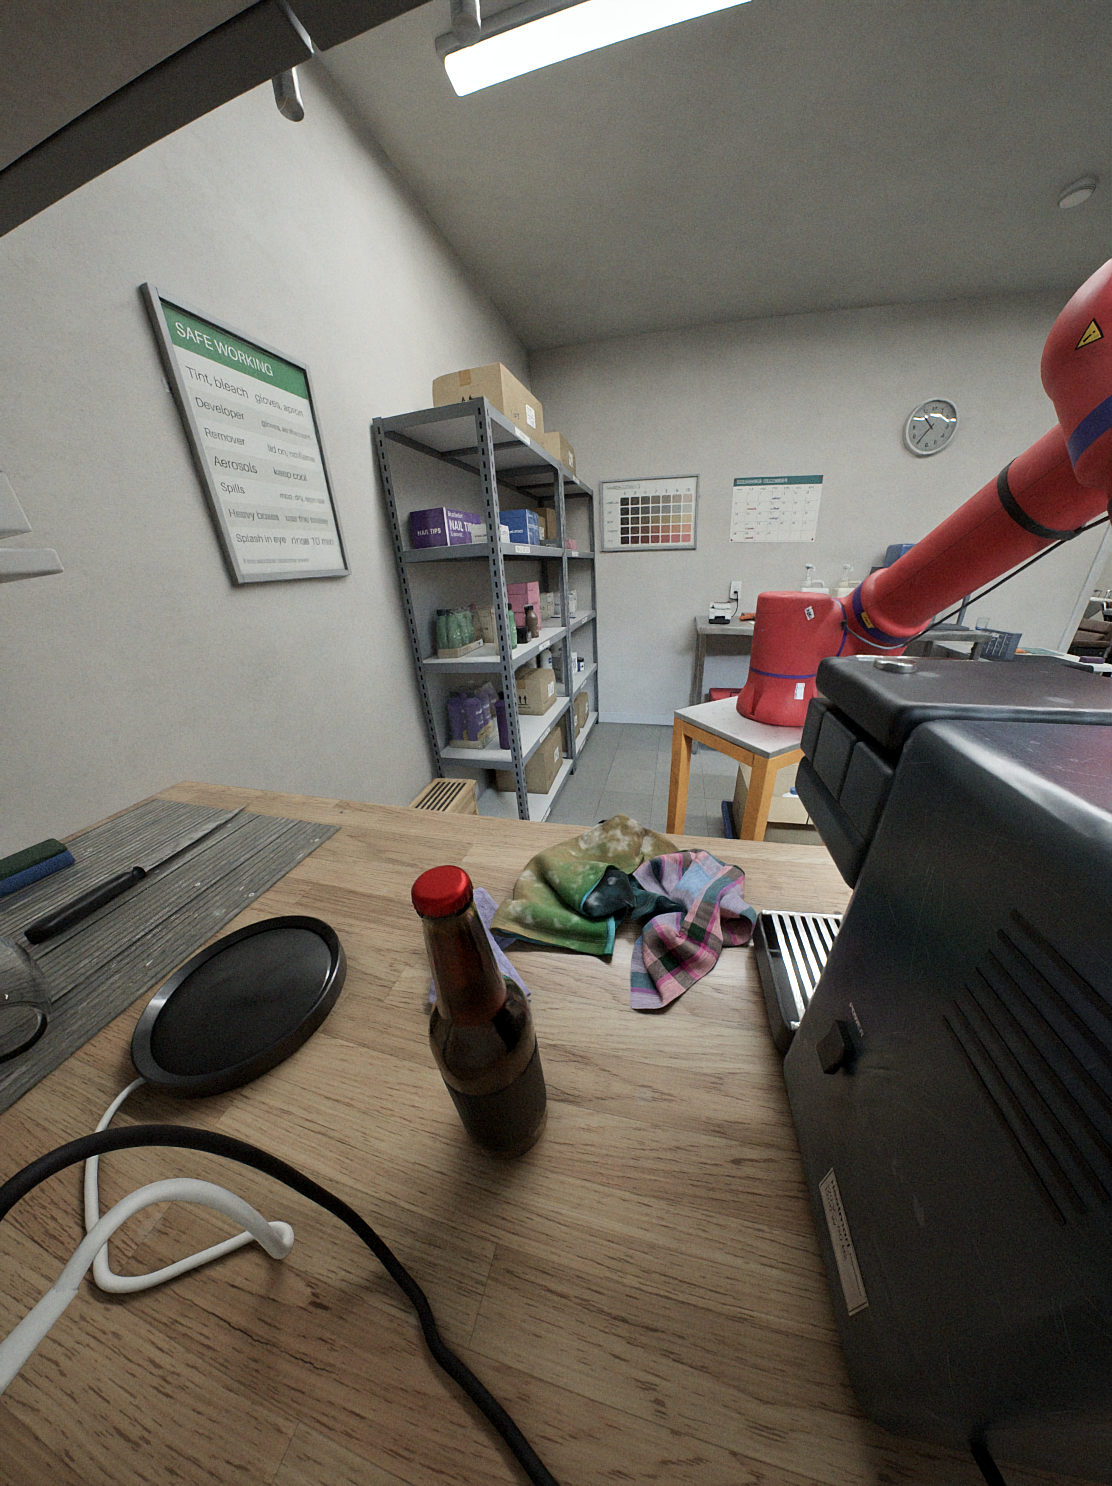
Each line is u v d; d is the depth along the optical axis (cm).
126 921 45.1
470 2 12.7
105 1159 24.9
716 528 273.8
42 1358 17.2
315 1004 33.9
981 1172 10.8
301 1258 21.0
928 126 111.4
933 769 14.8
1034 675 21.5
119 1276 19.7
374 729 143.2
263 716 100.2
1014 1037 10.4
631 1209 23.0
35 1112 27.2
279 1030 32.3
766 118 110.9
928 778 15.1
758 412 238.7
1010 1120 10.2
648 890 47.9
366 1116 27.9
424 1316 18.8
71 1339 17.8
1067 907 9.3
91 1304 18.9
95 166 14.5
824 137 116.2
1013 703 17.3
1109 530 218.4
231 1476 14.7
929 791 15.0
